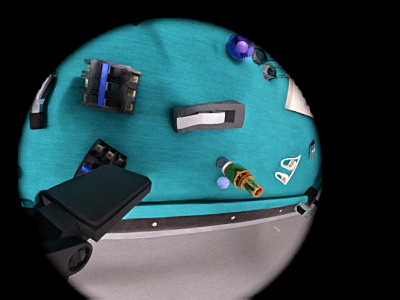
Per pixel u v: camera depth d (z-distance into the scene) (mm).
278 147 420
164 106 285
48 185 304
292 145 434
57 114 241
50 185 305
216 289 1055
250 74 288
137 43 218
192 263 1264
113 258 1174
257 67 282
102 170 71
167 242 1442
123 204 52
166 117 297
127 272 1087
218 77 279
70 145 276
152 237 1467
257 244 1568
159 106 283
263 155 420
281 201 517
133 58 229
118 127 284
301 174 537
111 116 270
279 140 407
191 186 410
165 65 247
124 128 288
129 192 57
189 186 408
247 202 455
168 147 332
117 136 292
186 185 404
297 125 396
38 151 262
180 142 333
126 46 216
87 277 965
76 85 227
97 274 1012
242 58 240
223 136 353
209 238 1575
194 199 440
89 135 277
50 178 298
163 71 252
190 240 1512
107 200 50
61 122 250
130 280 1032
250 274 1201
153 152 329
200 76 271
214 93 294
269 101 333
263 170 454
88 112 256
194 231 1622
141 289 983
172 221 407
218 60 261
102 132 281
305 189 619
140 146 315
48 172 290
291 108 337
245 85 299
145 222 383
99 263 1101
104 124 274
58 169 293
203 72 268
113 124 279
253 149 398
